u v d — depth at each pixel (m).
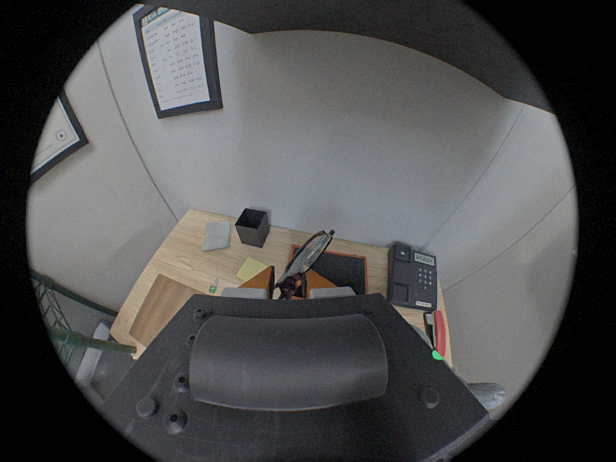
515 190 0.240
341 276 0.464
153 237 0.611
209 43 0.178
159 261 0.450
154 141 0.396
